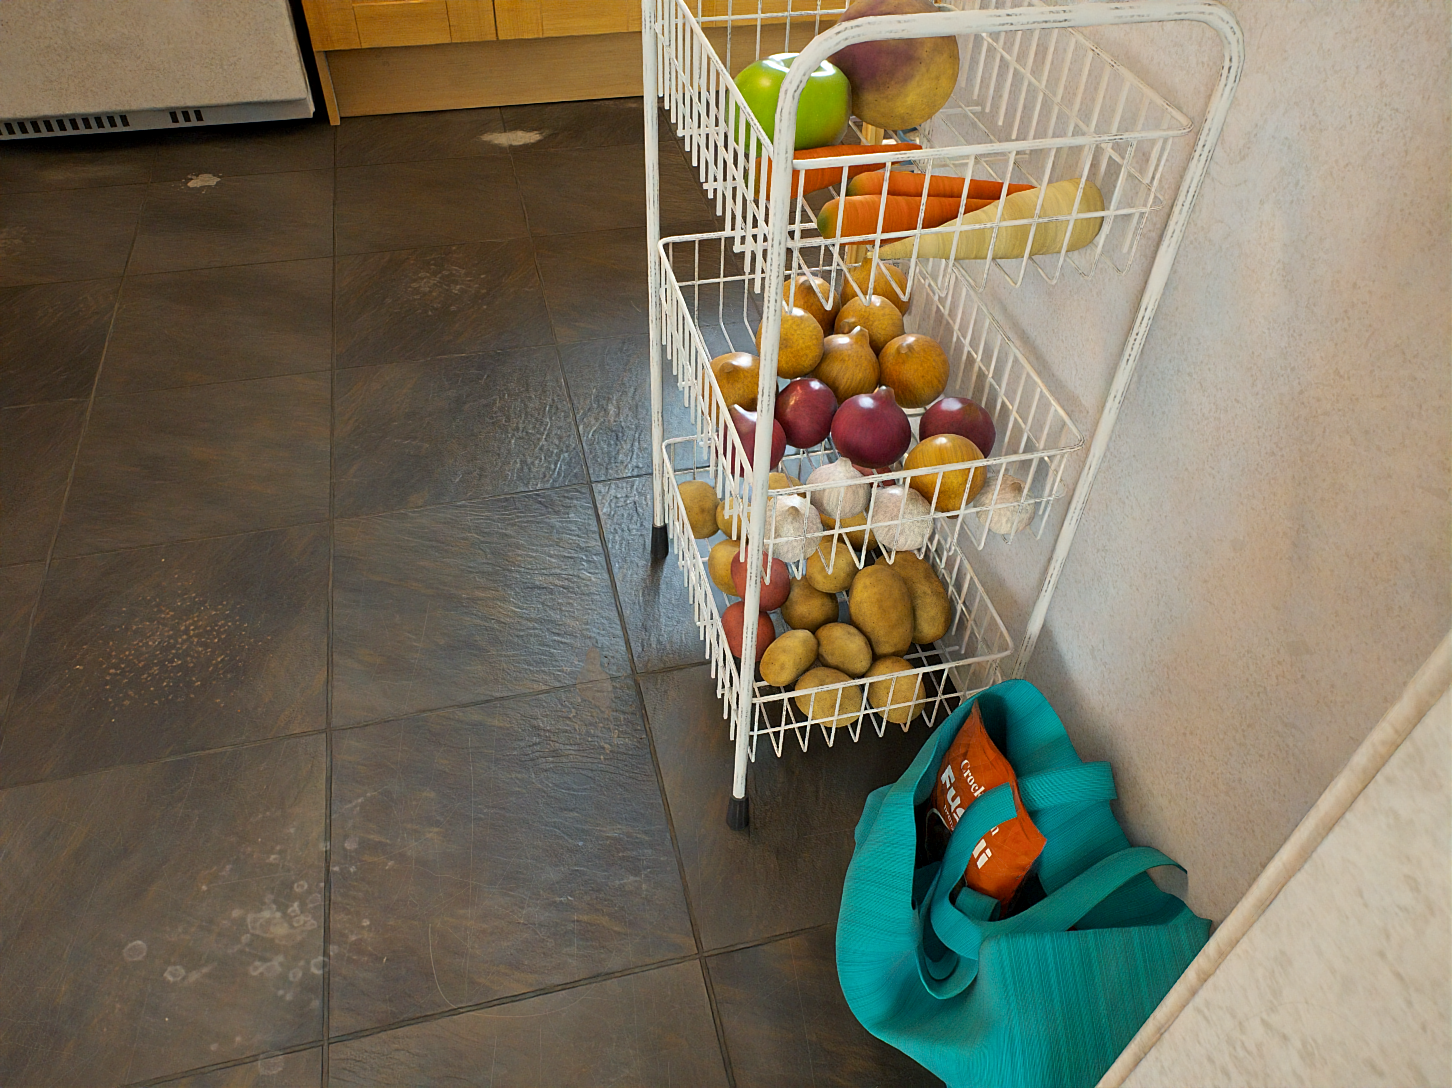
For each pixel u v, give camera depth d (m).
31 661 1.196
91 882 1.015
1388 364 0.577
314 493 1.403
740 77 0.792
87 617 1.243
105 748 1.119
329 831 1.060
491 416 1.526
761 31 2.279
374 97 2.181
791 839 1.069
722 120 0.717
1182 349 0.745
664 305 1.042
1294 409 0.649
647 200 1.008
